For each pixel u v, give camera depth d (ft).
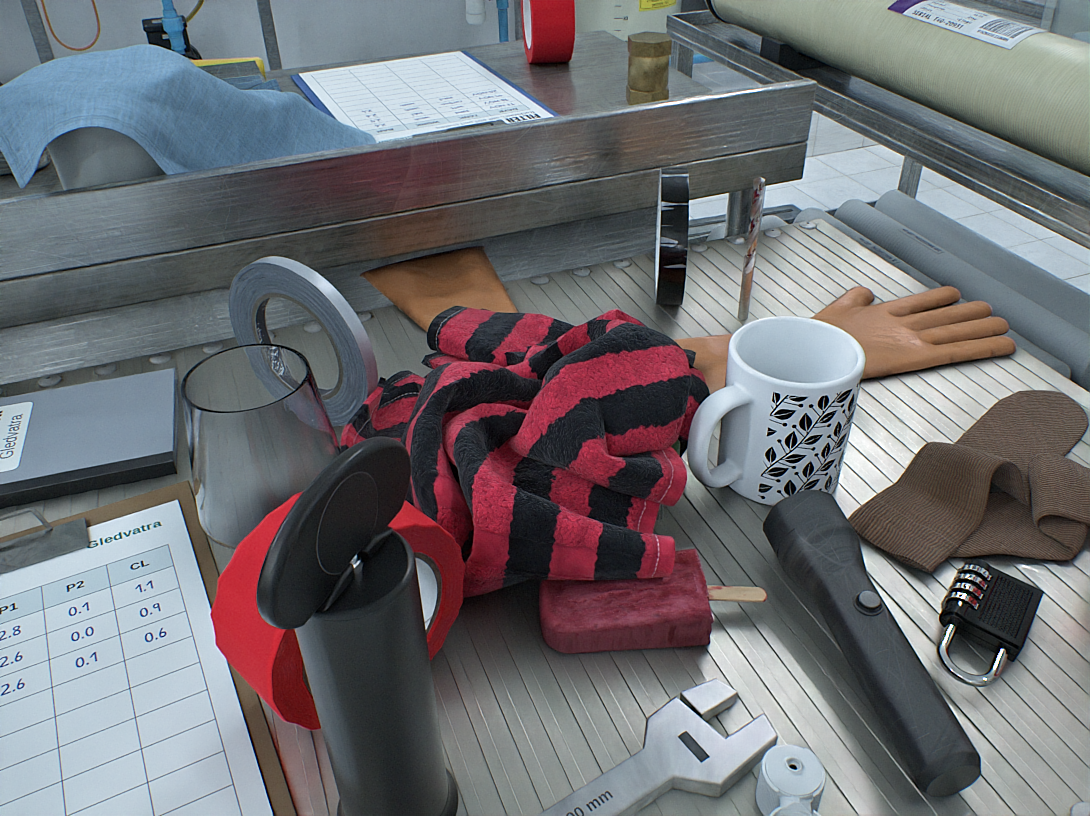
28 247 2.306
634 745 1.484
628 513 1.775
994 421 2.147
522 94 3.456
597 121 2.704
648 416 1.756
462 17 12.299
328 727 1.193
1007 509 1.902
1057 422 2.138
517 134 2.632
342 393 2.083
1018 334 3.847
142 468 2.026
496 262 3.101
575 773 1.445
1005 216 9.079
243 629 1.351
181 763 1.458
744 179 3.015
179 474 2.061
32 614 1.715
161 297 2.502
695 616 1.593
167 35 10.154
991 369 2.344
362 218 2.604
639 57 3.250
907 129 2.968
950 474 1.906
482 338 2.248
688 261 2.855
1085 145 2.489
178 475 2.058
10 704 1.554
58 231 2.312
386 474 1.113
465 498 1.656
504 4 10.655
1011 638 1.589
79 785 1.430
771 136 2.963
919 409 2.206
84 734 1.504
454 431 1.749
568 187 2.787
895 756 1.460
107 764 1.459
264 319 2.146
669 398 1.764
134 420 2.162
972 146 2.975
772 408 1.799
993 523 1.861
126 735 1.501
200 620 1.696
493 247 3.066
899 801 1.398
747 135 2.927
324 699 1.152
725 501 1.953
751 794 1.414
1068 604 1.707
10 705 1.552
